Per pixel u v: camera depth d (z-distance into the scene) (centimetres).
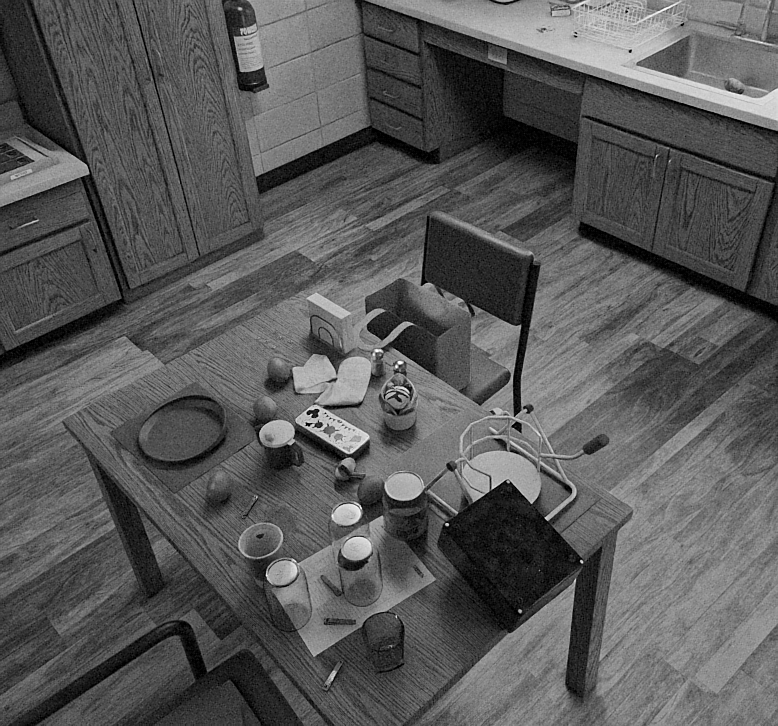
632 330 360.1
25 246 339.6
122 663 183.7
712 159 341.2
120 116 348.1
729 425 316.3
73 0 317.8
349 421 223.3
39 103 347.5
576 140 466.0
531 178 461.4
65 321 364.8
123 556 286.3
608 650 251.7
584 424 320.0
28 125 363.7
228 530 198.6
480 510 178.4
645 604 262.3
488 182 461.0
